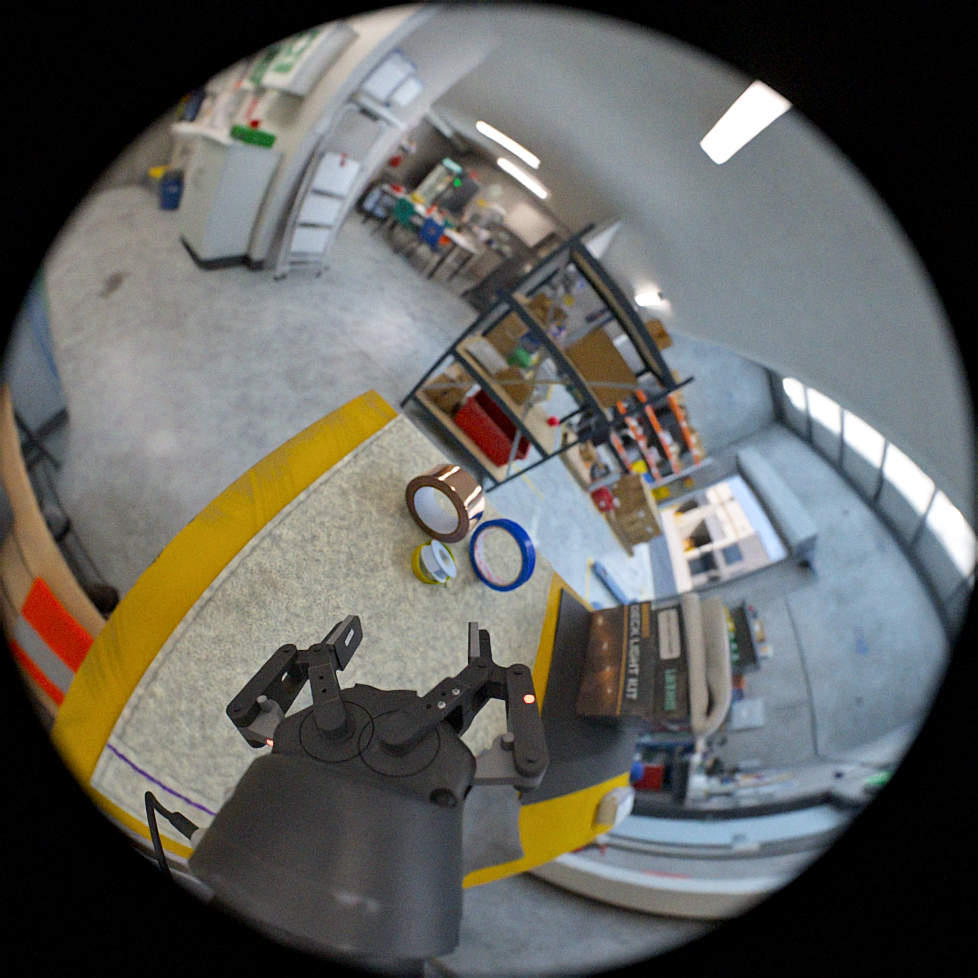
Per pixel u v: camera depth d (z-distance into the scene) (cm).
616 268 317.4
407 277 250.4
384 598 24.5
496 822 16.0
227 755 7.2
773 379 337.8
